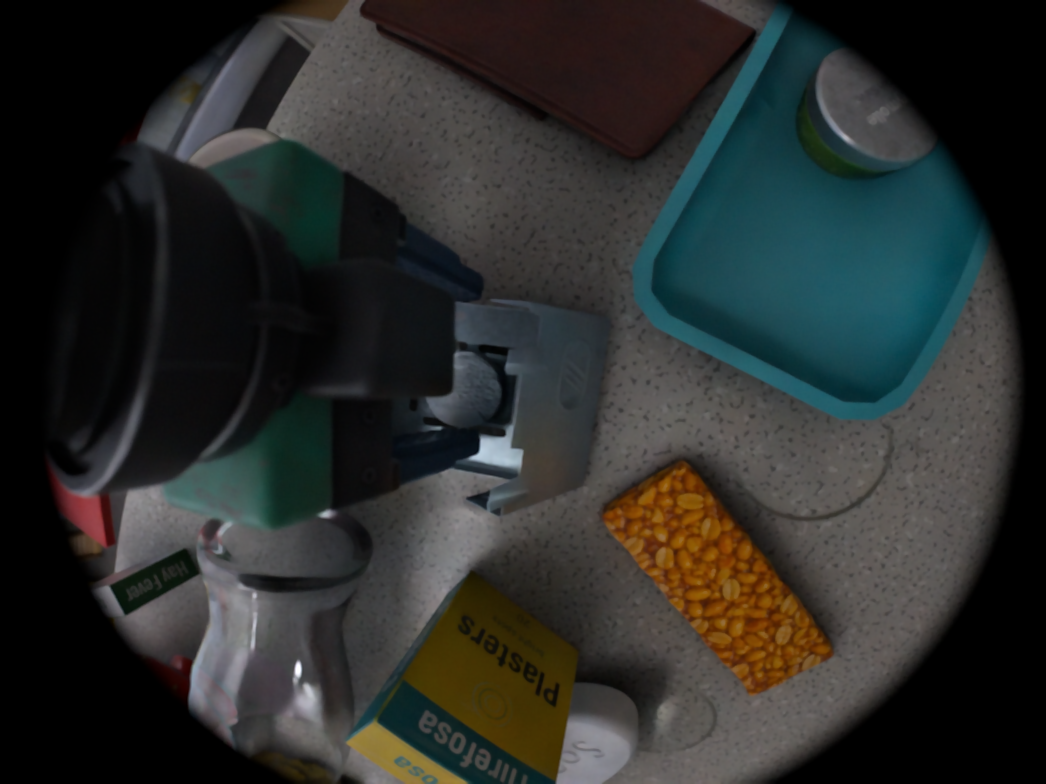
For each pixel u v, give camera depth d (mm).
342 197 83
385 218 96
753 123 146
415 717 120
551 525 191
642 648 191
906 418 156
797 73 143
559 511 189
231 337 51
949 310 129
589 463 183
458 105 173
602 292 173
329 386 70
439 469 136
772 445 168
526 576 196
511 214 175
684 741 194
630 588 188
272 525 69
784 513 170
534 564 195
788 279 155
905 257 145
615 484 182
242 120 1115
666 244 151
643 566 170
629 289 171
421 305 80
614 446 180
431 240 129
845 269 150
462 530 199
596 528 187
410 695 126
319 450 78
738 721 187
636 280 149
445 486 198
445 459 139
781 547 172
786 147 148
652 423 176
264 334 58
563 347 145
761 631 164
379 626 217
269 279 59
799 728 181
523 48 148
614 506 171
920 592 162
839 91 117
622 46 142
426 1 152
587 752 174
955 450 153
